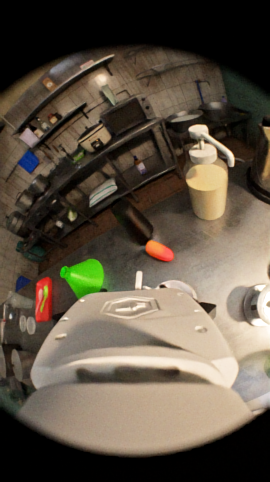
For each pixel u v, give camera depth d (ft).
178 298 0.321
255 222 0.897
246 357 0.586
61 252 7.001
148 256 1.264
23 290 2.257
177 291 0.378
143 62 1.958
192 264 1.052
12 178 4.359
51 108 2.777
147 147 5.207
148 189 5.719
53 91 1.970
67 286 1.624
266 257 0.771
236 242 0.935
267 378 0.419
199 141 0.613
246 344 0.629
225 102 2.879
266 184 0.769
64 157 4.448
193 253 1.080
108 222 6.044
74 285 1.288
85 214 5.911
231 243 0.953
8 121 2.382
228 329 0.740
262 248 0.808
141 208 5.455
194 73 2.261
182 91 3.045
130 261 1.333
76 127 3.754
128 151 5.214
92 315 0.252
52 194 4.168
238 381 0.527
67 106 2.937
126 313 0.261
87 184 6.111
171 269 1.119
